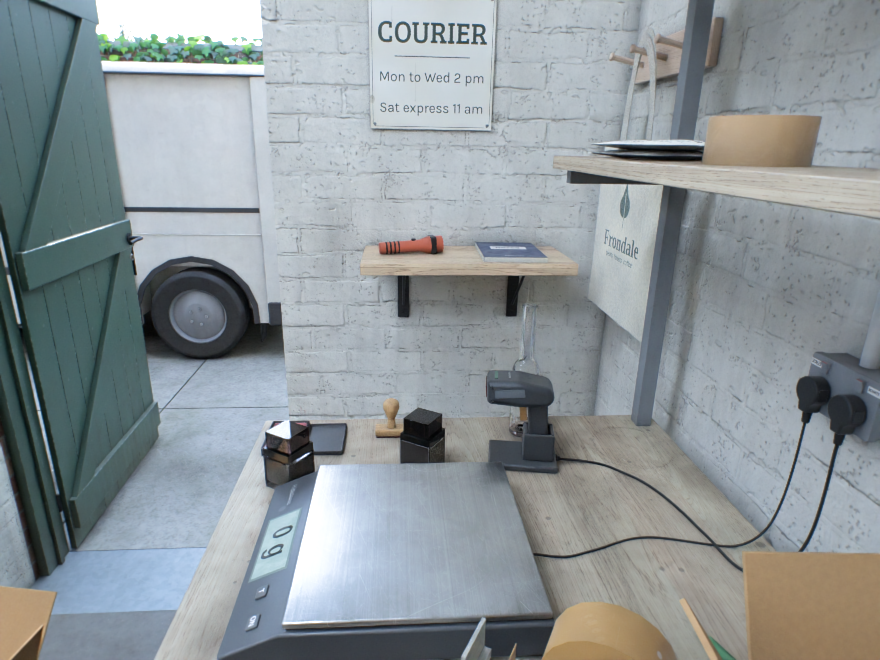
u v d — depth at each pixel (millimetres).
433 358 1622
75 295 2113
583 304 1600
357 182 1455
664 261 1052
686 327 1164
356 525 750
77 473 2092
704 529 848
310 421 1156
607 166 768
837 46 762
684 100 965
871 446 711
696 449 1127
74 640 1722
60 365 2005
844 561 328
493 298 1577
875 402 655
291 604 620
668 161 719
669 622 681
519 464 990
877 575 327
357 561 685
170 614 1822
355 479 852
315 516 766
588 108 1435
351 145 1426
